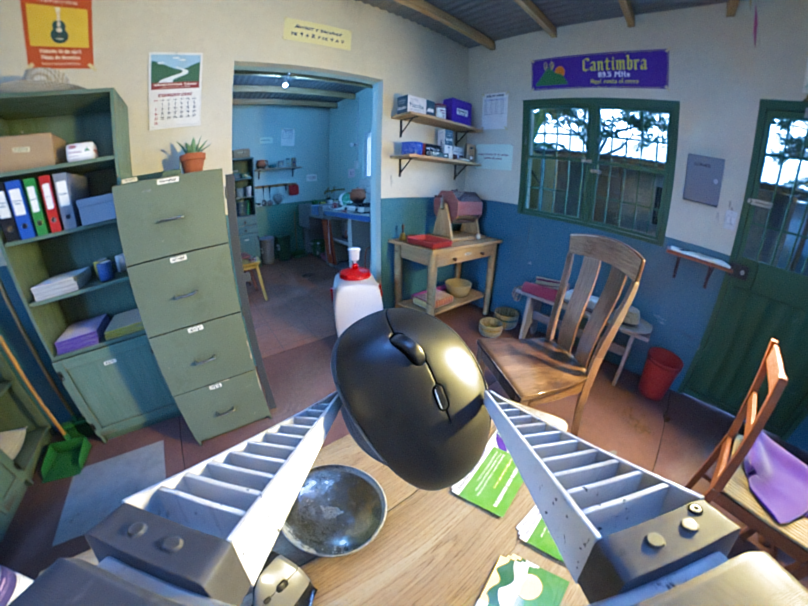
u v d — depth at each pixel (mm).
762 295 1031
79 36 543
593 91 1515
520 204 2326
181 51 889
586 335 1243
